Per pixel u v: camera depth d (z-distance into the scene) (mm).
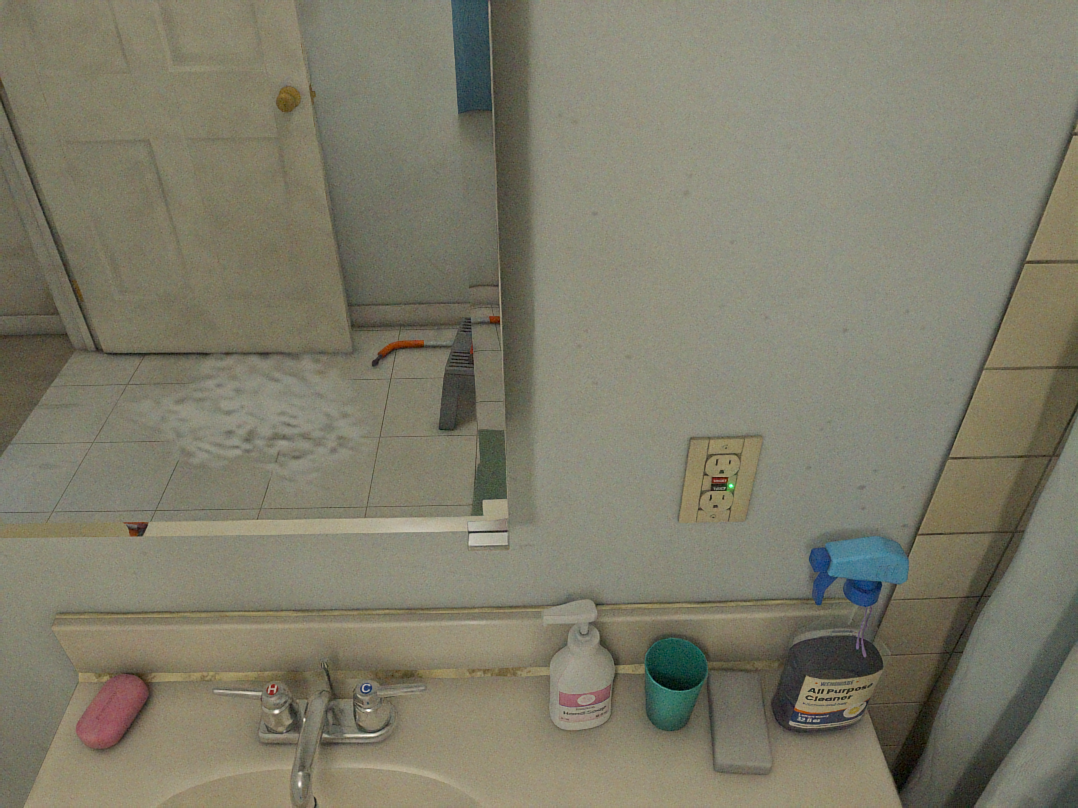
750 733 892
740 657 979
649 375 744
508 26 559
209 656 958
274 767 895
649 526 865
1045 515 682
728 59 575
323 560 888
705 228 656
